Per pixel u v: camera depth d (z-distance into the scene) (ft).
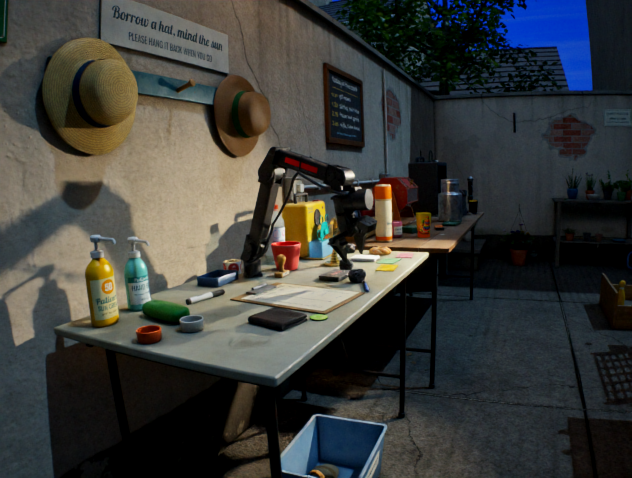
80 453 3.767
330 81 8.645
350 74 9.709
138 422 4.482
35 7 3.182
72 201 3.745
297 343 3.069
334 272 5.041
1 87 3.015
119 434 4.230
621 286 9.965
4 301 3.148
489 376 7.642
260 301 4.085
